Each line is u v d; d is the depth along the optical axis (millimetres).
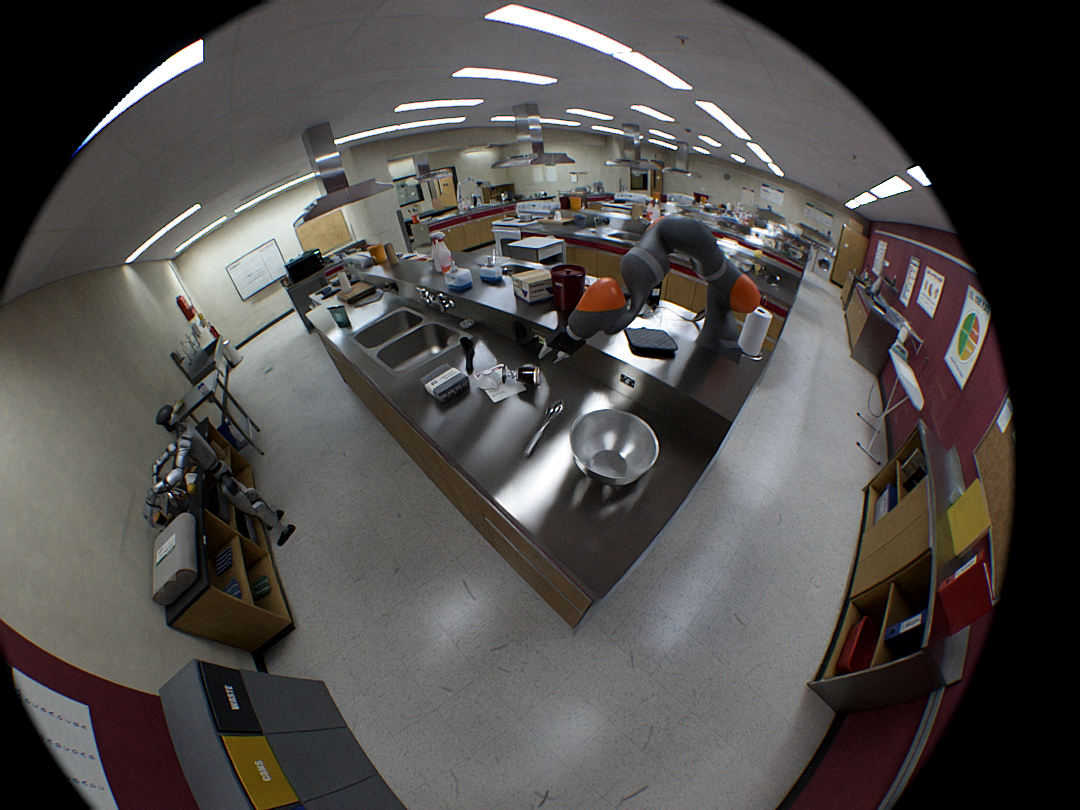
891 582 650
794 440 1838
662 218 688
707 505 1706
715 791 729
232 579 1374
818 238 4048
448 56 749
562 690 1274
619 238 2755
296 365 3784
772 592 1285
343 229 5214
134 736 293
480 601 1618
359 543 1942
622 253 2543
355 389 2600
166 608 943
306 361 3776
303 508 2196
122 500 962
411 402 1254
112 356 1118
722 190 5637
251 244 4099
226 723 596
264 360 4291
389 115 1808
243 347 5223
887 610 584
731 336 986
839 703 647
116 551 770
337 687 1385
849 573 1134
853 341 2305
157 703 528
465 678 1377
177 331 2663
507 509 891
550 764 1050
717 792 720
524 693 1294
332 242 5264
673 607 1406
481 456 1022
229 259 3961
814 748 608
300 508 2201
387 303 2058
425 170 4175
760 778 666
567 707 1218
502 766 1074
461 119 2726
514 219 3654
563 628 1463
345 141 2277
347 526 2036
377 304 2093
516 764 1073
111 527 794
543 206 3384
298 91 634
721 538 1562
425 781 1045
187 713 546
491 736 1178
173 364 2304
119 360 1220
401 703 1319
